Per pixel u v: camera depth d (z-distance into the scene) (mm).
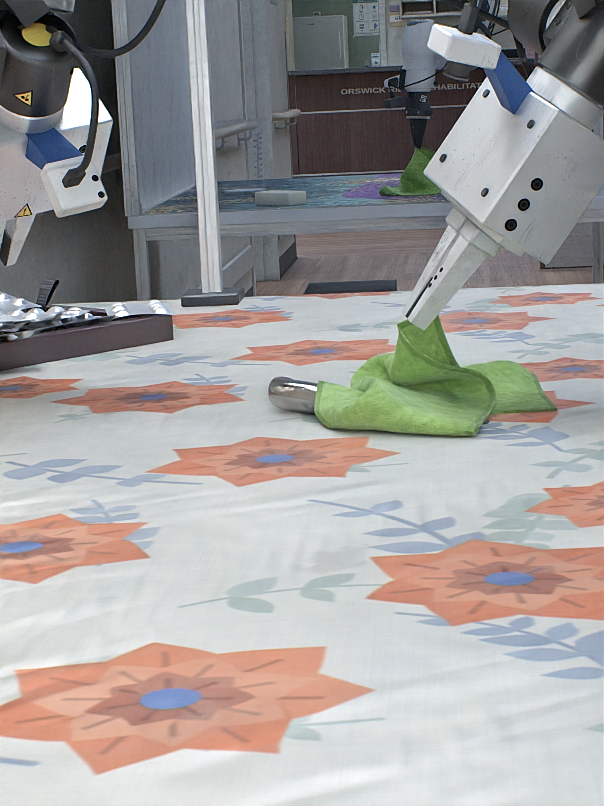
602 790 584
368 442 1154
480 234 1194
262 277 9567
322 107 13062
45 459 1149
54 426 1260
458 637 749
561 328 1611
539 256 1174
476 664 714
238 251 7992
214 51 7416
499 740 632
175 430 1224
